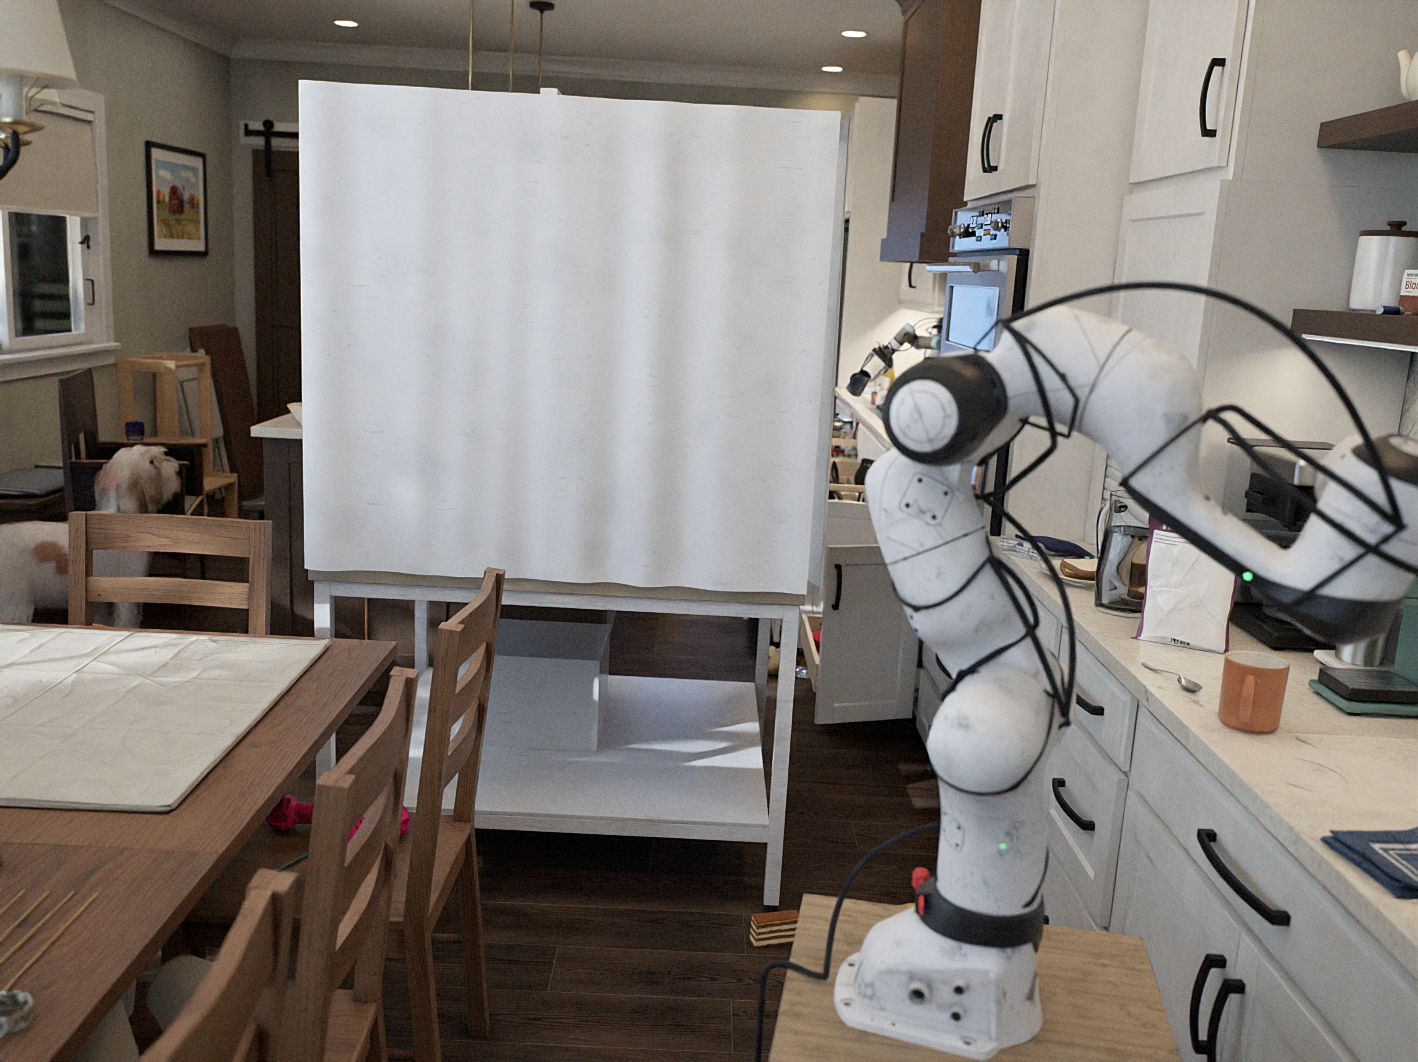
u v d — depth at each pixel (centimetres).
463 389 274.3
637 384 274.4
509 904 300.4
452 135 264.0
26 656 224.2
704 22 641.2
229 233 794.0
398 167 264.7
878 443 518.1
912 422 118.8
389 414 275.8
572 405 275.1
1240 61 233.5
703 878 318.5
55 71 137.4
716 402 274.8
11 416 553.9
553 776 319.0
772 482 279.3
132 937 138.1
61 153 583.6
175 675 218.7
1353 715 187.0
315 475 276.6
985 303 328.6
